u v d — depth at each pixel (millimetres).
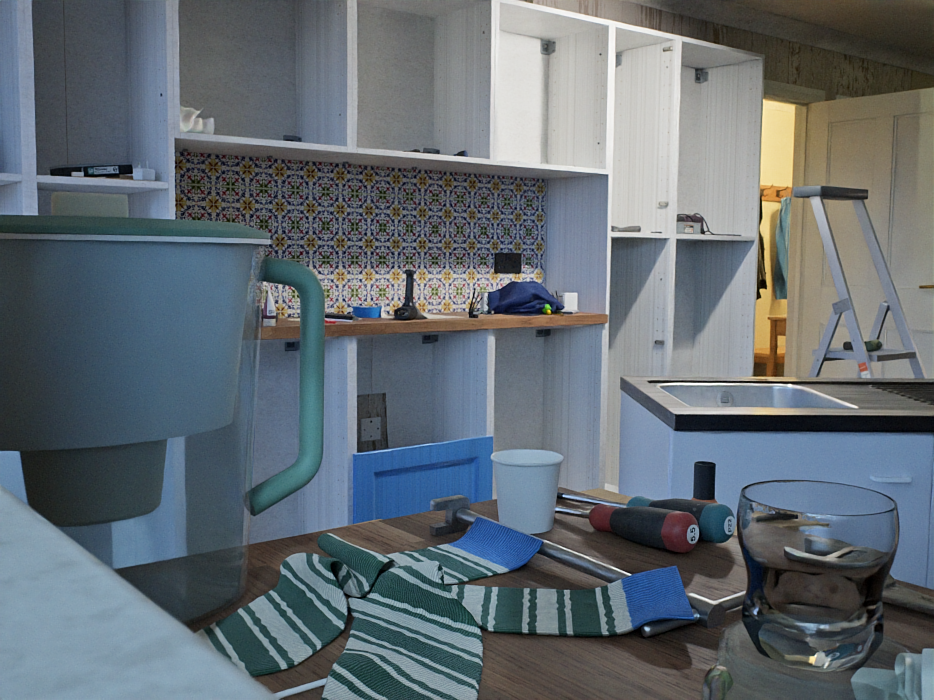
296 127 3498
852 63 5647
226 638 584
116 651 162
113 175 2930
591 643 590
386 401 3828
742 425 1905
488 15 3572
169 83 2858
